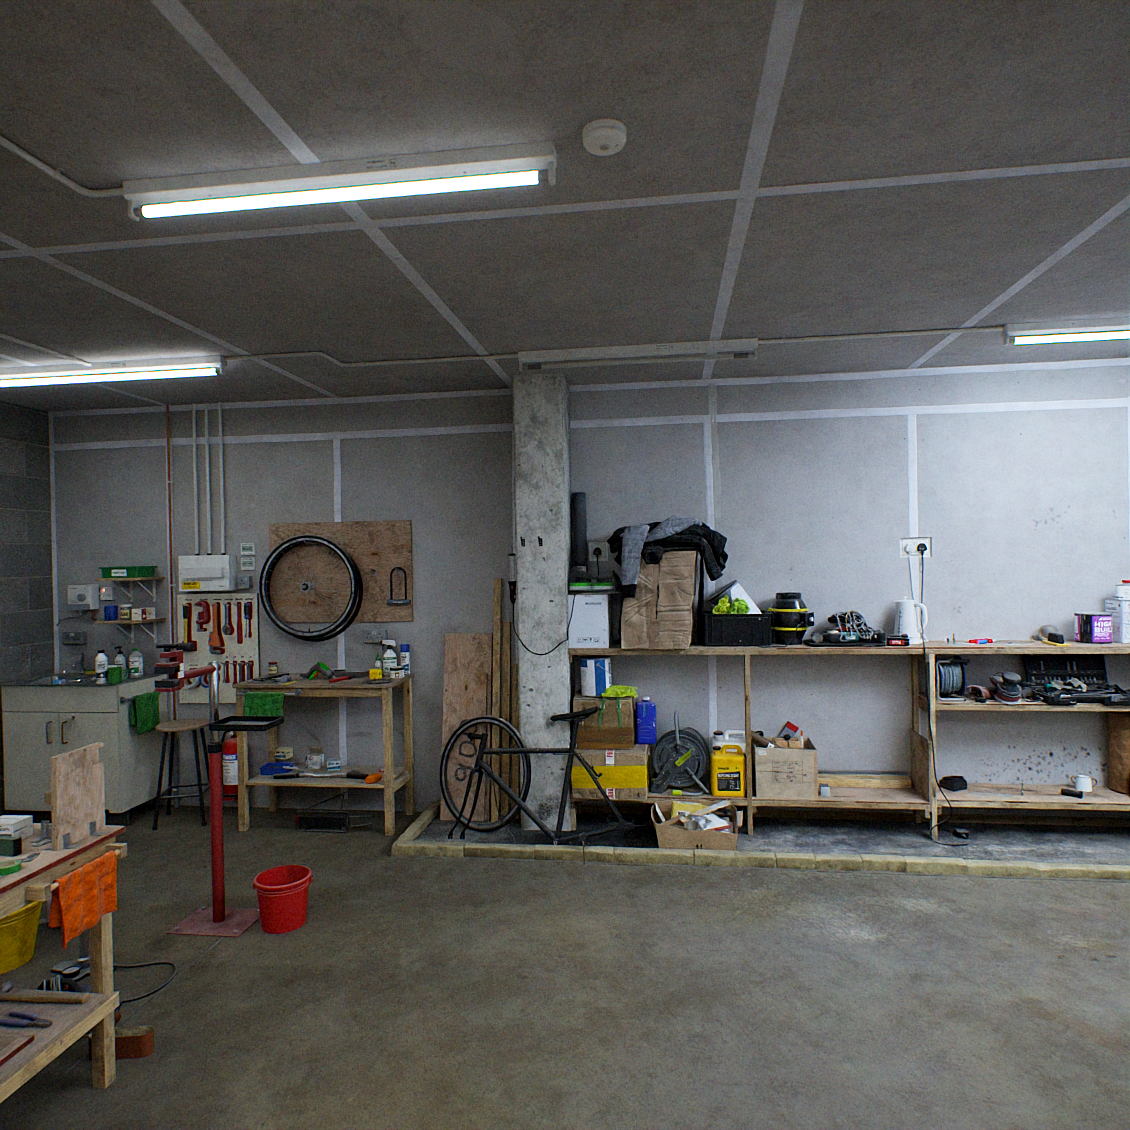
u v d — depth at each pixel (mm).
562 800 4249
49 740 4745
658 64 1674
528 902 3591
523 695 4481
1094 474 4366
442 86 1737
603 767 4360
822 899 3563
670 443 4688
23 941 3095
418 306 3233
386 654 4864
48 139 1920
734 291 3125
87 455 5220
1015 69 1715
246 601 5052
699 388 4661
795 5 1501
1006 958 3017
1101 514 4363
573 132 1935
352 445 4963
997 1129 2128
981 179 2221
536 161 1987
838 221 2484
